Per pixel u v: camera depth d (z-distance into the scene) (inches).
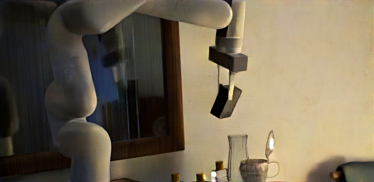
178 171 89.35
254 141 96.44
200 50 89.86
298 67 100.19
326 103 104.11
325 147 104.74
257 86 95.96
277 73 97.92
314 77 102.22
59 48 61.44
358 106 108.29
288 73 99.14
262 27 95.64
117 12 60.97
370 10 108.15
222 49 73.00
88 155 62.79
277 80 98.03
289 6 98.24
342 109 106.24
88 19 59.57
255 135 96.46
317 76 102.57
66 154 65.46
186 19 67.22
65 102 62.40
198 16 67.16
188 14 66.89
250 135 95.93
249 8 94.04
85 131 62.73
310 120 102.45
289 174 100.83
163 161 87.88
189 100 89.47
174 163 88.89
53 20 62.77
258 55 95.63
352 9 105.77
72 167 63.46
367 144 110.23
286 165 100.34
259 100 96.38
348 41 105.82
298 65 100.16
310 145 102.86
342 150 106.97
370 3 108.02
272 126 98.17
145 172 86.45
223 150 93.37
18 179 76.87
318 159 104.07
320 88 103.13
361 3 106.83
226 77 92.69
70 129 64.29
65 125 65.96
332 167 105.97
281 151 99.56
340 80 105.48
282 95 98.81
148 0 65.49
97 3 59.82
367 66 108.77
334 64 104.45
